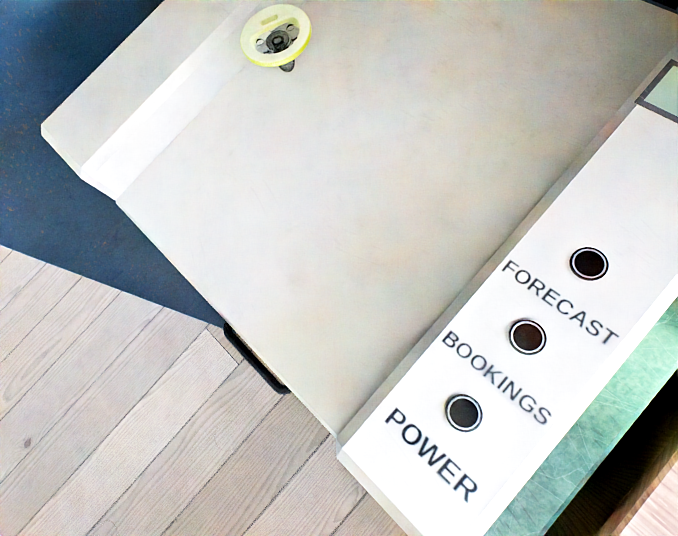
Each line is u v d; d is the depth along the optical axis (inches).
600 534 14.20
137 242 27.56
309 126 12.94
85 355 53.35
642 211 8.78
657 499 13.52
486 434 8.21
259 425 45.87
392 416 8.67
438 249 10.91
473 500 7.94
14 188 20.17
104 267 26.85
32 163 20.08
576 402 8.08
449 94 12.18
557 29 12.01
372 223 11.53
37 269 59.19
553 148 11.02
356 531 40.80
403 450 8.46
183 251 12.63
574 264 8.73
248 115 13.60
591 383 8.11
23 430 52.18
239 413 46.75
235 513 43.76
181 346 50.73
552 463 14.44
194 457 46.43
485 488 7.95
